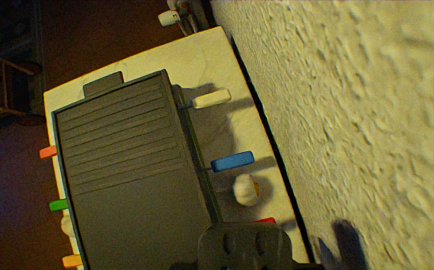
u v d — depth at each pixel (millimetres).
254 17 231
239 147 438
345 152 133
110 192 366
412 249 90
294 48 155
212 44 479
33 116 1418
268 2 167
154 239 342
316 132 177
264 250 114
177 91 438
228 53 470
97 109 391
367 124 98
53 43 1678
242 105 449
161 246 338
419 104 63
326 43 107
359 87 94
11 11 1834
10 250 1481
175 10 700
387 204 100
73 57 1613
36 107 1608
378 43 71
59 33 1683
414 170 75
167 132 362
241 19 307
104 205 364
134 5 1584
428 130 63
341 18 86
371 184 111
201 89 468
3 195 1559
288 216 404
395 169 86
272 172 421
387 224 105
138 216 351
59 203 420
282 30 164
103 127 385
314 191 251
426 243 80
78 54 1608
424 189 72
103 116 386
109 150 377
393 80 71
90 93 395
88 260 356
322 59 119
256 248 115
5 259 1478
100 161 377
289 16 139
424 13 52
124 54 1528
